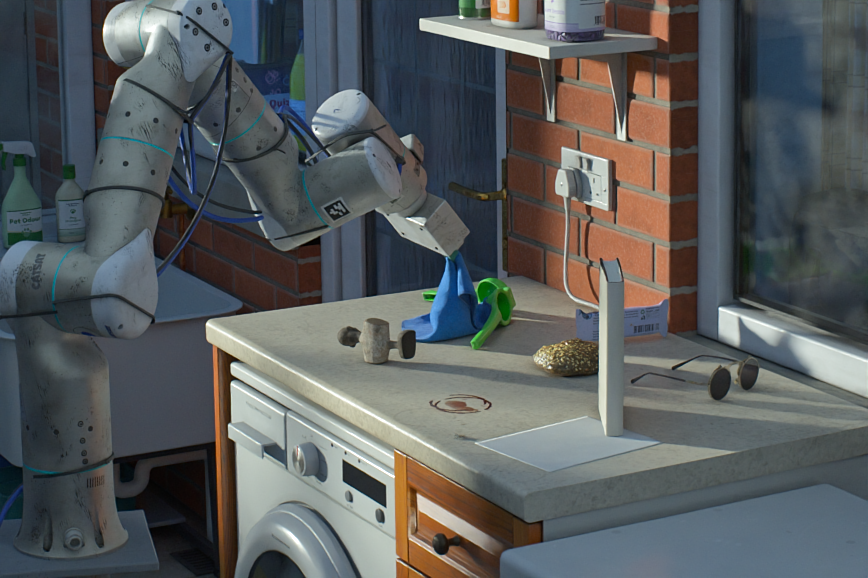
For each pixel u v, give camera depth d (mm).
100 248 3147
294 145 3482
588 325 3640
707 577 2815
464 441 3180
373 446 3392
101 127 5980
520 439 3183
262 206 3503
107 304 3104
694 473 3079
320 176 3501
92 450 3193
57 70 6247
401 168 3589
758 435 3177
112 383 4993
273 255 5084
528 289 4025
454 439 3190
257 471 3788
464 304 3728
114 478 5157
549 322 3802
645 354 3598
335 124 3542
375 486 3383
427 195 3674
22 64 7759
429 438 3197
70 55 5956
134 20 3317
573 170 3917
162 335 5027
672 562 2869
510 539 3018
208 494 5279
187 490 5652
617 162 3827
